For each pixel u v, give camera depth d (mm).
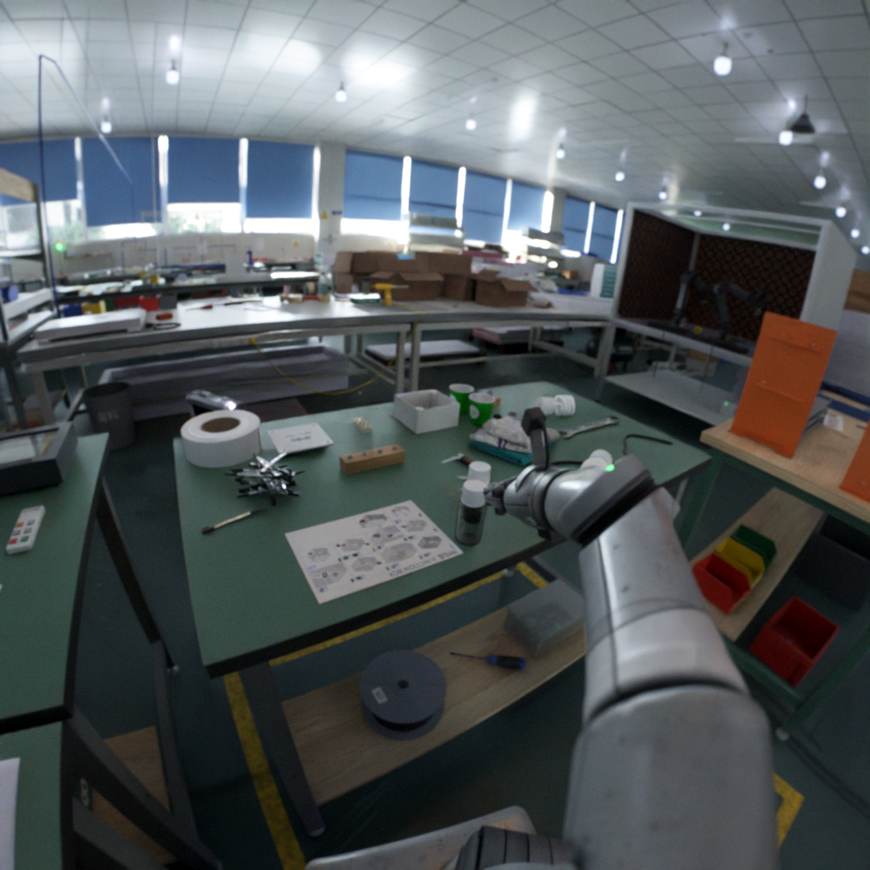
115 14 2683
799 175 5843
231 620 436
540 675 1024
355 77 5015
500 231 12608
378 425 958
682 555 206
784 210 8715
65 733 284
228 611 447
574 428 1007
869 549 1659
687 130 5407
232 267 4626
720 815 87
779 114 3891
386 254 6371
